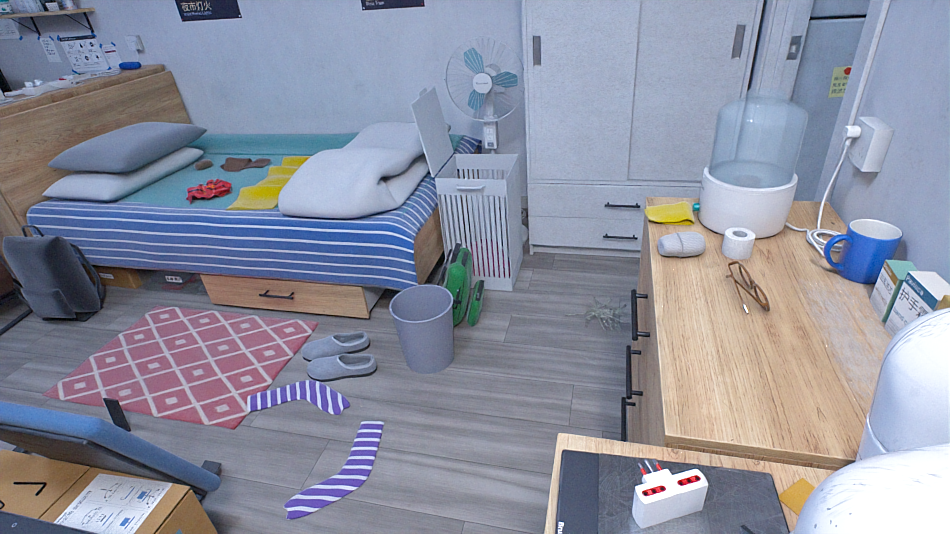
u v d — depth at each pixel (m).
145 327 2.329
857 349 0.783
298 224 2.085
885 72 1.009
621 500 0.562
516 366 1.939
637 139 2.234
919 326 0.235
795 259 1.007
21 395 2.006
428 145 2.132
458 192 2.166
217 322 2.321
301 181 2.077
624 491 0.571
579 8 2.003
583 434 1.647
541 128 2.287
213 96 3.235
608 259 2.545
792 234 1.089
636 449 0.659
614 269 2.463
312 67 2.978
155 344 2.214
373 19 2.753
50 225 2.402
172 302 2.503
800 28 1.757
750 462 0.630
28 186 2.448
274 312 2.365
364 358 1.992
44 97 2.535
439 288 1.964
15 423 1.043
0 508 1.186
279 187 2.319
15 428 1.045
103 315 2.450
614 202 2.367
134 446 1.087
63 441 1.014
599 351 1.977
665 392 0.738
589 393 1.796
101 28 3.170
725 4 1.901
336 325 2.244
